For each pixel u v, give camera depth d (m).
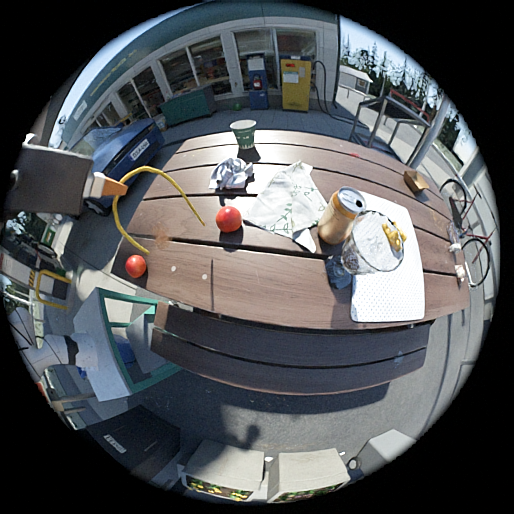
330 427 0.447
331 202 0.203
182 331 0.512
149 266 0.313
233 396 0.687
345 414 0.478
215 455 0.320
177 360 0.463
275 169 0.383
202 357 0.465
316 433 0.445
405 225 0.261
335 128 1.804
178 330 0.515
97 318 0.321
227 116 2.404
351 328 0.210
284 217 0.313
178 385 0.733
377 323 0.200
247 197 0.351
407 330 0.355
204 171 0.422
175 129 2.638
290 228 0.301
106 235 1.453
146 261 0.320
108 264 1.245
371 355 0.367
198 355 0.469
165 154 2.003
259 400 0.659
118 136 1.098
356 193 0.191
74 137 1.878
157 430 0.402
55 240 2.452
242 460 0.300
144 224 0.373
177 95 1.959
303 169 0.367
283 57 1.016
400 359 0.309
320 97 1.913
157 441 0.275
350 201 0.184
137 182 1.797
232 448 0.429
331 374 0.377
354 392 0.555
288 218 0.310
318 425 0.484
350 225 0.196
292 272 0.268
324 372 0.386
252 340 0.476
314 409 0.565
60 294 0.941
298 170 0.367
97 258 1.327
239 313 0.251
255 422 0.575
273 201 0.333
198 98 2.034
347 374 0.361
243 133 0.381
